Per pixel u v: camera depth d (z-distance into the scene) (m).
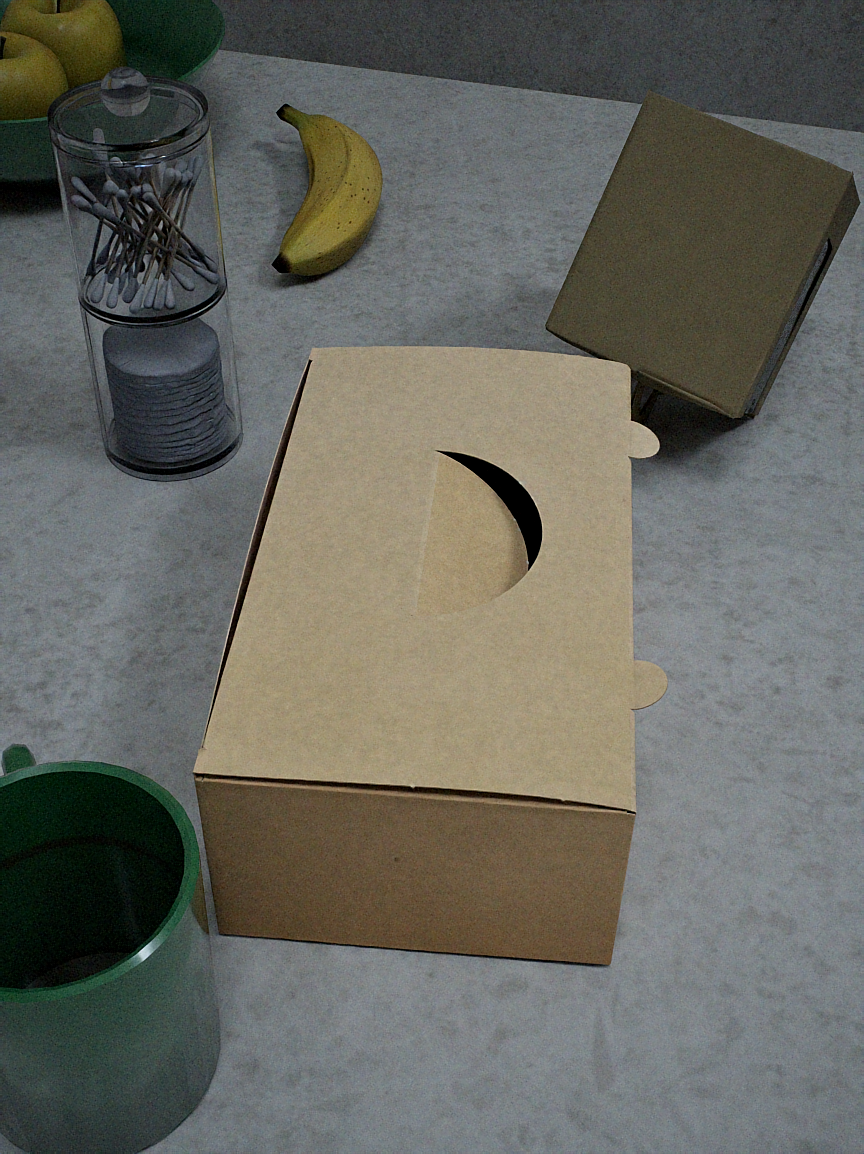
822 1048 0.467
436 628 0.484
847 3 1.035
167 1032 0.413
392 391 0.584
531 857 0.453
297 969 0.488
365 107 0.963
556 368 0.594
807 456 0.691
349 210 0.803
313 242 0.786
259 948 0.494
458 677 0.467
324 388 0.589
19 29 0.869
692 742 0.561
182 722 0.569
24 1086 0.406
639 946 0.495
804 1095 0.455
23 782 0.430
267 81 0.992
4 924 0.457
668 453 0.692
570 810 0.436
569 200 0.871
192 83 0.837
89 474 0.681
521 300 0.791
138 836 0.444
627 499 0.539
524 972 0.487
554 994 0.481
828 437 0.701
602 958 0.484
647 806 0.538
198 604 0.617
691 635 0.603
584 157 0.911
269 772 0.441
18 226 0.849
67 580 0.628
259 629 0.486
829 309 0.784
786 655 0.595
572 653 0.477
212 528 0.653
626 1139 0.445
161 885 0.454
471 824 0.445
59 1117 0.417
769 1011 0.477
